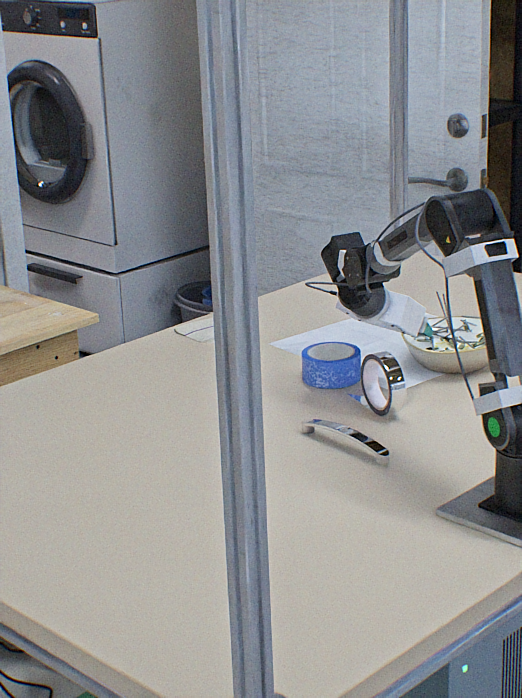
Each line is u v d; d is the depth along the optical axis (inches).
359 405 82.30
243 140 42.38
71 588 62.18
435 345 88.00
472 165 129.14
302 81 139.11
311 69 137.90
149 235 185.40
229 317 44.11
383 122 134.12
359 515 68.13
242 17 41.14
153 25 177.74
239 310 43.95
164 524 68.03
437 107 129.59
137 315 186.97
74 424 81.18
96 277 185.53
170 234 188.38
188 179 188.70
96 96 174.37
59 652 58.77
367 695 54.73
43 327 103.95
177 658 56.21
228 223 42.85
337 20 134.20
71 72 176.68
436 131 130.53
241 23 41.17
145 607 60.28
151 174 183.22
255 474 46.57
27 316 106.79
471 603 59.51
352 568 62.94
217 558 64.39
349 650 56.28
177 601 60.67
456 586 60.97
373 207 138.26
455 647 60.02
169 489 71.94
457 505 67.92
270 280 150.39
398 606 59.51
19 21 181.35
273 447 76.72
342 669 54.95
